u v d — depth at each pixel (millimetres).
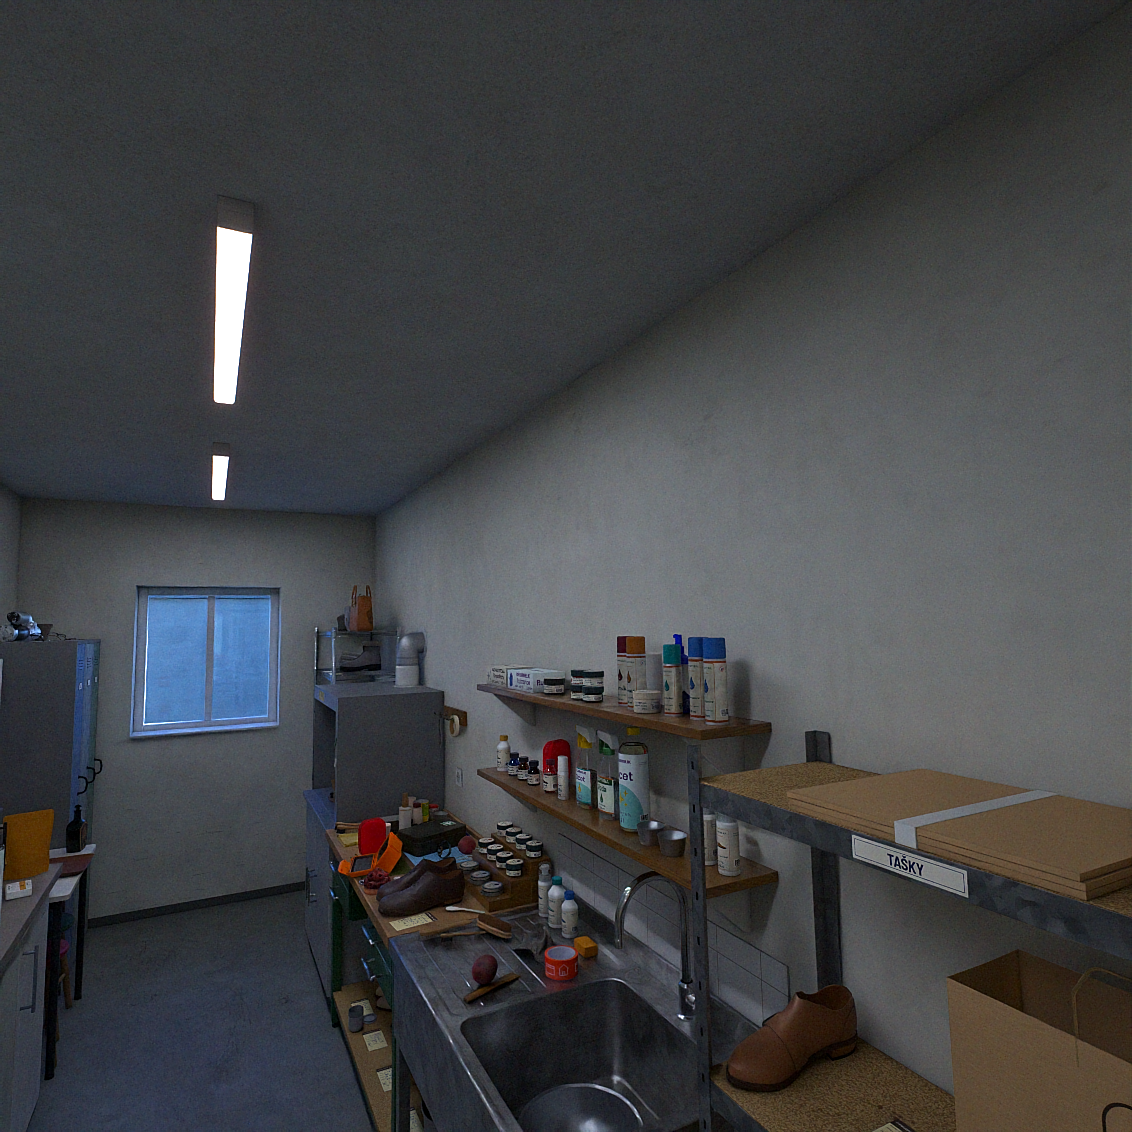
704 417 1766
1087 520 986
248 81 1070
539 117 1156
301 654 4981
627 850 1670
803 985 1426
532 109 1138
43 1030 3189
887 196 1297
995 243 1114
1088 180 996
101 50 1008
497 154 1245
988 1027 842
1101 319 977
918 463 1225
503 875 2411
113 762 4408
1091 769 973
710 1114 1173
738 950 1590
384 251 1561
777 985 1480
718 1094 1159
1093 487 980
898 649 1251
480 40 1002
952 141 1184
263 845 4756
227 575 4807
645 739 1964
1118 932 660
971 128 1155
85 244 1512
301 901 4642
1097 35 991
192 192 1339
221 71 1050
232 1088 2763
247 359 2172
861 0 948
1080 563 992
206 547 4763
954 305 1173
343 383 2400
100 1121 2590
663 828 1690
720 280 1720
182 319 1885
